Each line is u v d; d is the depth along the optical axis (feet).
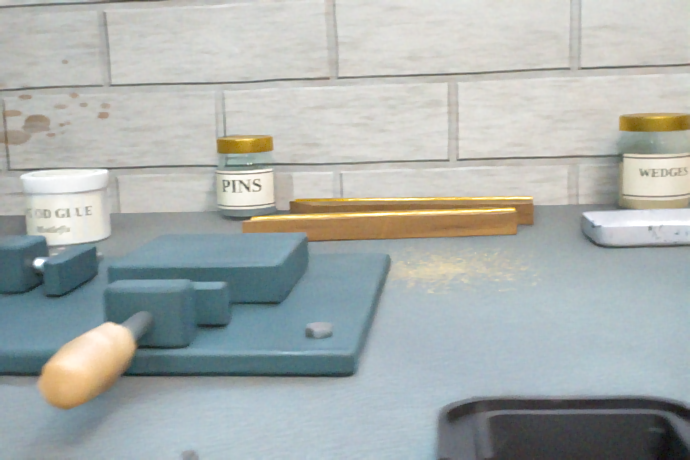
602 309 1.780
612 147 3.076
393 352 1.559
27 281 1.890
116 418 1.303
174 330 1.456
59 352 1.204
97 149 3.281
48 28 3.227
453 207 2.776
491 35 3.060
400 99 3.130
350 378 1.435
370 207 2.822
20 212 3.355
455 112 3.116
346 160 3.186
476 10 3.052
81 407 1.352
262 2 3.127
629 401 1.130
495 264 2.216
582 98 3.061
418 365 1.486
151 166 3.269
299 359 1.437
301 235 1.981
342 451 1.161
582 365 1.456
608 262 2.192
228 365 1.452
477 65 3.082
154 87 3.220
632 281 1.996
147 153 3.263
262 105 3.187
